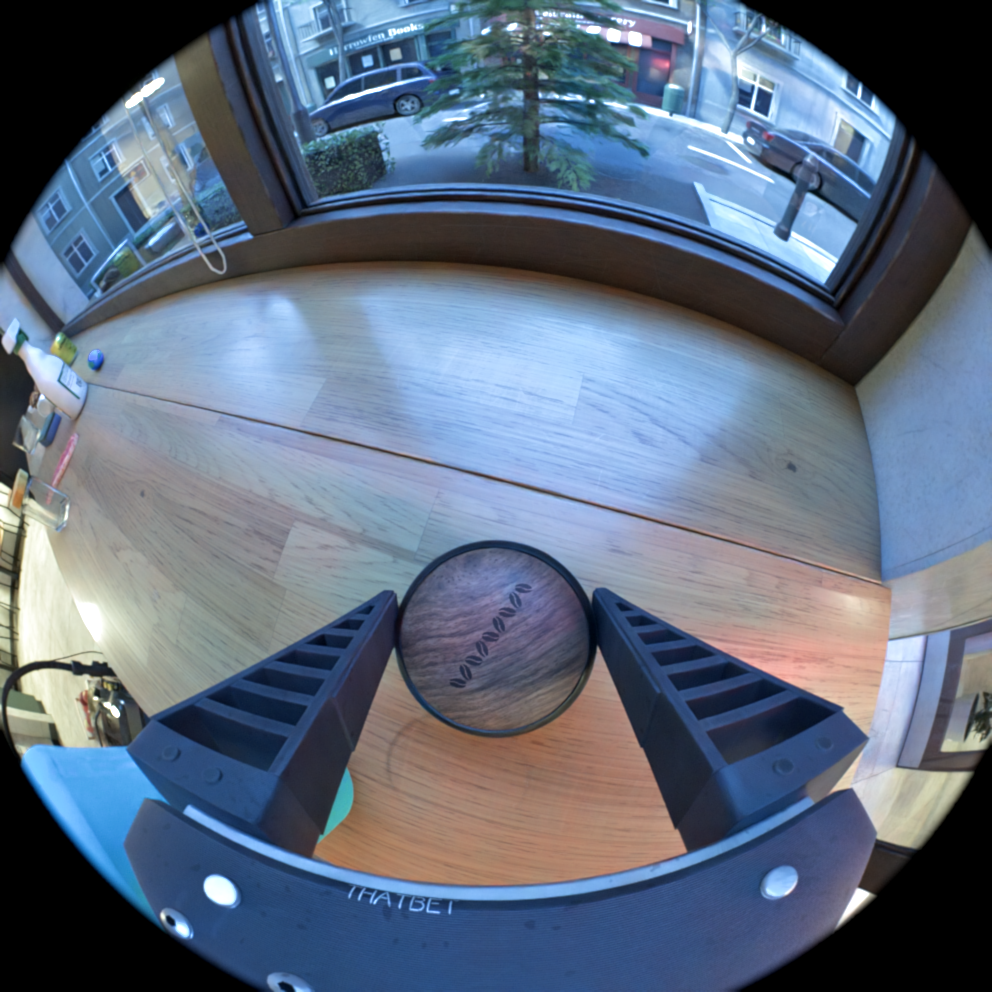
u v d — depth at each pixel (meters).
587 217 0.210
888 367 0.161
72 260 0.214
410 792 0.140
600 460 0.198
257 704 0.062
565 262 0.245
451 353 0.232
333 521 0.194
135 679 0.155
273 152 0.172
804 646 0.150
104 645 0.163
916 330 0.114
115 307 0.383
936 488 0.107
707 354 0.224
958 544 0.078
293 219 0.255
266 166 0.181
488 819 0.133
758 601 0.164
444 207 0.225
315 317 0.261
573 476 0.196
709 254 0.194
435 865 0.121
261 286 0.297
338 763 0.062
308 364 0.240
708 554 0.176
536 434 0.206
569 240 0.224
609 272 0.241
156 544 0.196
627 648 0.090
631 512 0.187
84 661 0.860
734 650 0.156
